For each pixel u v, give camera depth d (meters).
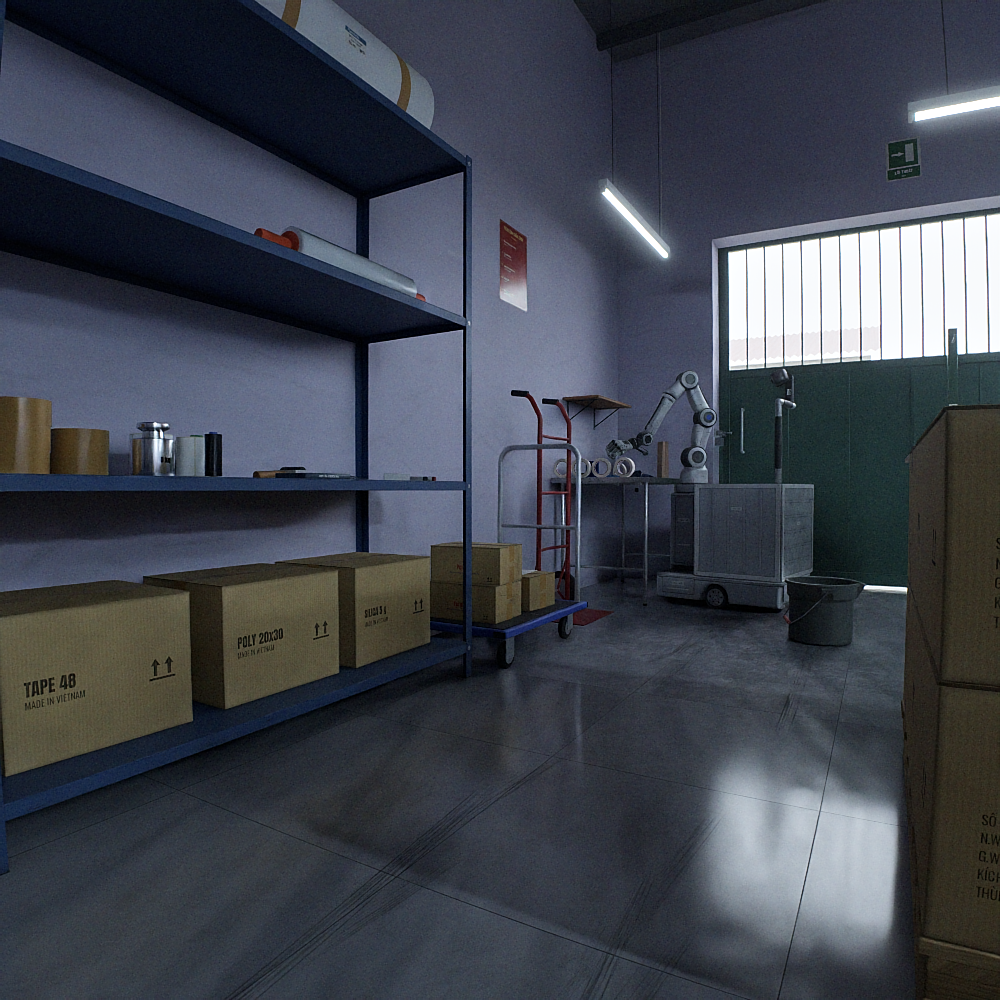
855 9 4.039
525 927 0.957
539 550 3.309
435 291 2.948
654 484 4.561
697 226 4.613
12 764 1.168
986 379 3.949
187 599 1.477
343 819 1.285
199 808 1.315
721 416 4.770
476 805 1.350
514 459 3.593
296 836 1.216
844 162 4.119
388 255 2.665
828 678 2.243
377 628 2.047
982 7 3.679
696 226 4.616
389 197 2.662
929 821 0.715
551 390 3.975
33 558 1.543
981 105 2.627
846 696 2.040
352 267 1.862
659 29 4.349
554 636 2.945
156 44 1.600
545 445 3.034
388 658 2.083
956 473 0.688
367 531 2.541
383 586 2.070
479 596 2.478
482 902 1.020
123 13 1.478
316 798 1.374
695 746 1.659
